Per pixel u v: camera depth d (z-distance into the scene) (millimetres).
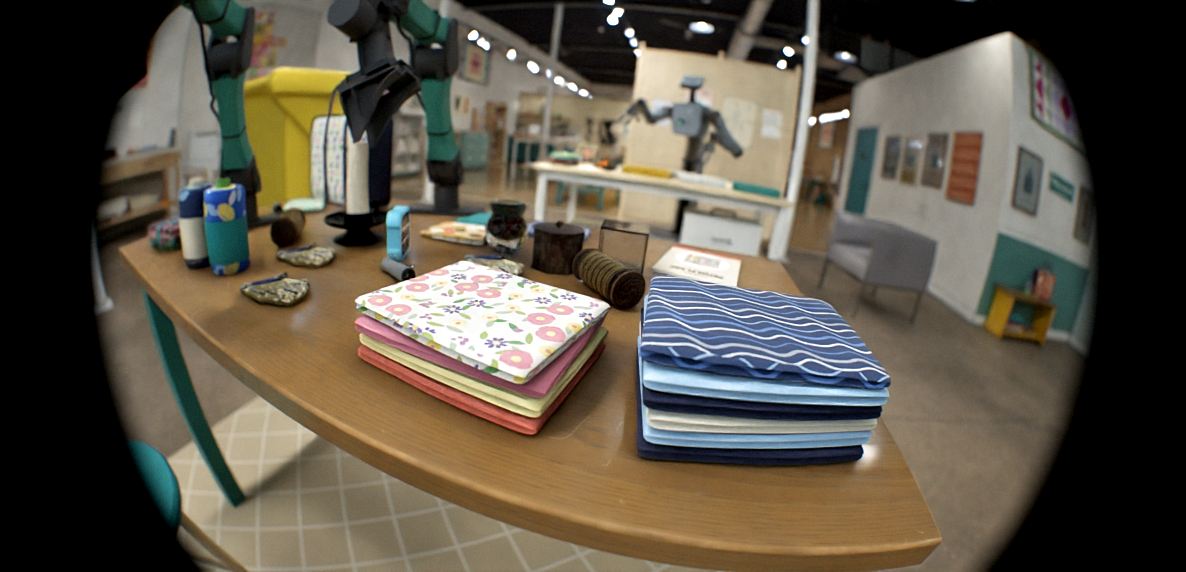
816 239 5825
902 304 3100
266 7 3561
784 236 4087
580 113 12567
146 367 939
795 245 5090
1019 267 2432
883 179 5160
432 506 919
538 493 223
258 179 646
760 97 3919
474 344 283
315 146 935
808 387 241
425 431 259
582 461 256
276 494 765
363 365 320
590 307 374
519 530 900
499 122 11493
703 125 3046
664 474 250
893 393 1654
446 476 225
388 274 535
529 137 8220
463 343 282
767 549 186
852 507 209
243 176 596
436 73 732
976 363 1949
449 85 785
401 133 7144
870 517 197
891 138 4888
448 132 846
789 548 184
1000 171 2406
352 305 426
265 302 385
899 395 1633
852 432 253
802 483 239
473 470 233
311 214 819
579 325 336
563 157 2356
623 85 20370
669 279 383
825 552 177
